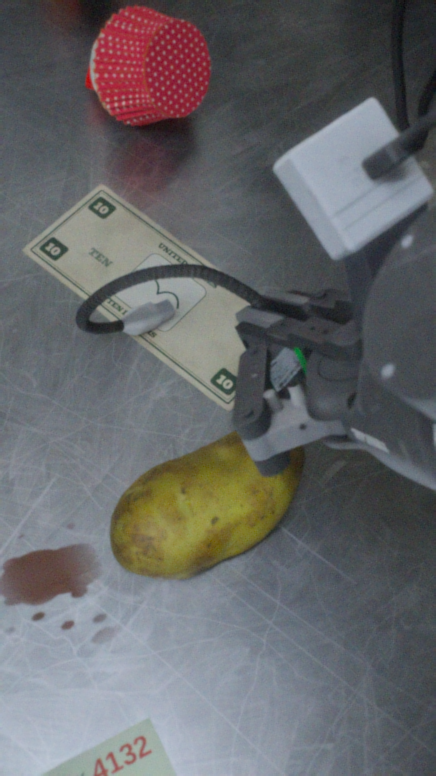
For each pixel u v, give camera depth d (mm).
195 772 408
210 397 493
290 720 420
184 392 495
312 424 320
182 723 417
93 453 476
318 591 448
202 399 493
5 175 557
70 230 539
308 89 601
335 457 481
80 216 544
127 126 580
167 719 418
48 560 448
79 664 427
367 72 610
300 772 410
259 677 428
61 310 515
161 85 532
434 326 200
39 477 469
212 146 575
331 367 329
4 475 469
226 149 574
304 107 593
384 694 427
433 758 415
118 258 531
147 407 490
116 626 436
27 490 465
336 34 625
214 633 436
